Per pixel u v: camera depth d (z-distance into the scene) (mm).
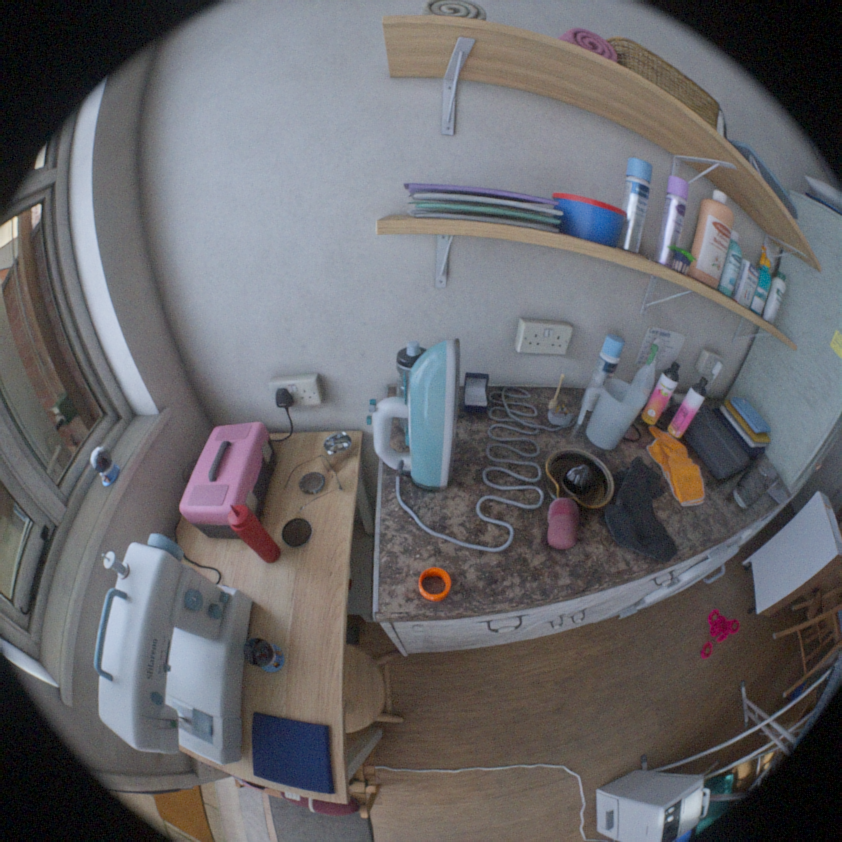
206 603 361
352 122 350
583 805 366
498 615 446
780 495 488
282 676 397
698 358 781
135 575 262
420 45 162
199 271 514
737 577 1061
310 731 315
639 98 168
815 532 505
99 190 164
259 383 770
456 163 435
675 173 362
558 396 813
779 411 586
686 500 527
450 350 417
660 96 128
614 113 268
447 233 349
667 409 806
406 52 183
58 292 214
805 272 289
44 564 169
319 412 864
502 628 461
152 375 547
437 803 488
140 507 486
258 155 359
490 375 816
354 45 195
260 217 465
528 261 594
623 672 864
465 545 476
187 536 588
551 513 489
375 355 749
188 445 721
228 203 420
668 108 148
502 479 589
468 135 388
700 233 383
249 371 738
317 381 761
